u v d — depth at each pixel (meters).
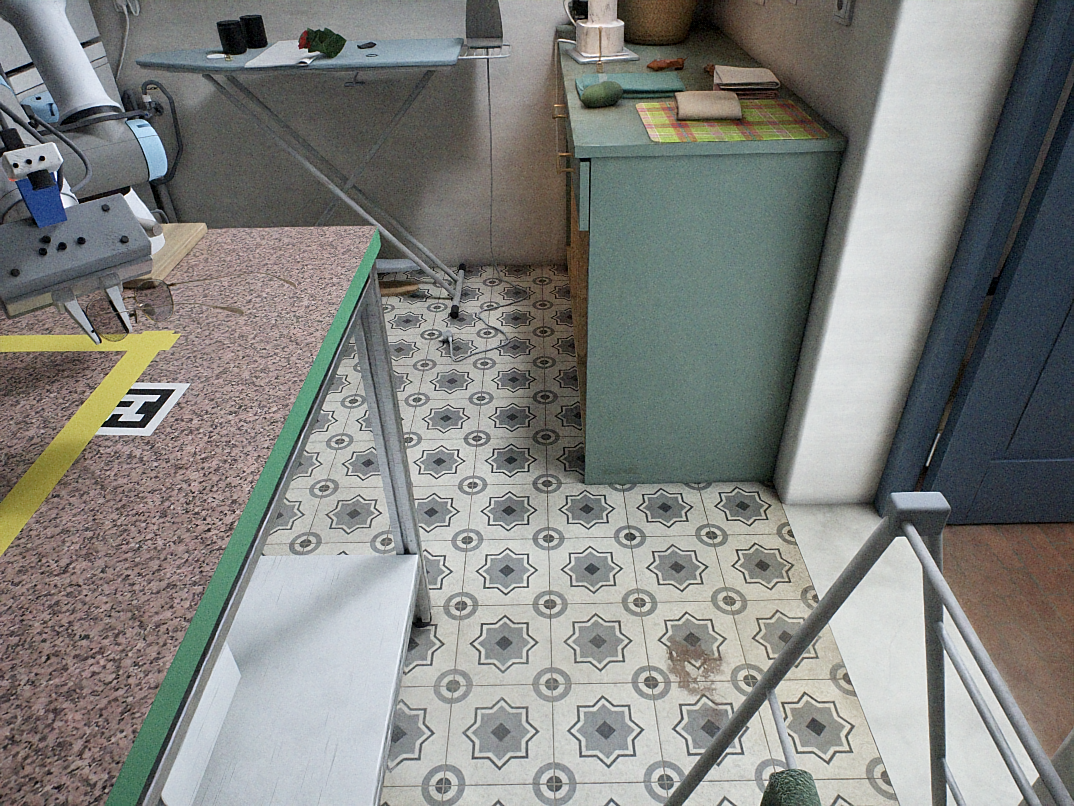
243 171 2.846
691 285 1.628
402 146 2.793
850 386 1.678
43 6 0.739
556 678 1.503
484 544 1.807
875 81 1.317
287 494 1.971
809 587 1.676
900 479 1.772
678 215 1.534
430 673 1.519
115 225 0.647
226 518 0.620
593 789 1.320
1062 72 1.254
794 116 1.555
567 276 2.984
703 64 1.993
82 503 0.640
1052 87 1.268
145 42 2.580
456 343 2.581
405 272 3.050
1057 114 1.816
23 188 0.591
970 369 1.576
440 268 2.885
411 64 2.240
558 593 1.679
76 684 0.495
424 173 2.853
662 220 1.541
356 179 2.601
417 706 1.460
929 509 0.571
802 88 1.681
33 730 0.469
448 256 3.055
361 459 2.081
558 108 2.715
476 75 2.648
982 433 1.647
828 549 1.766
